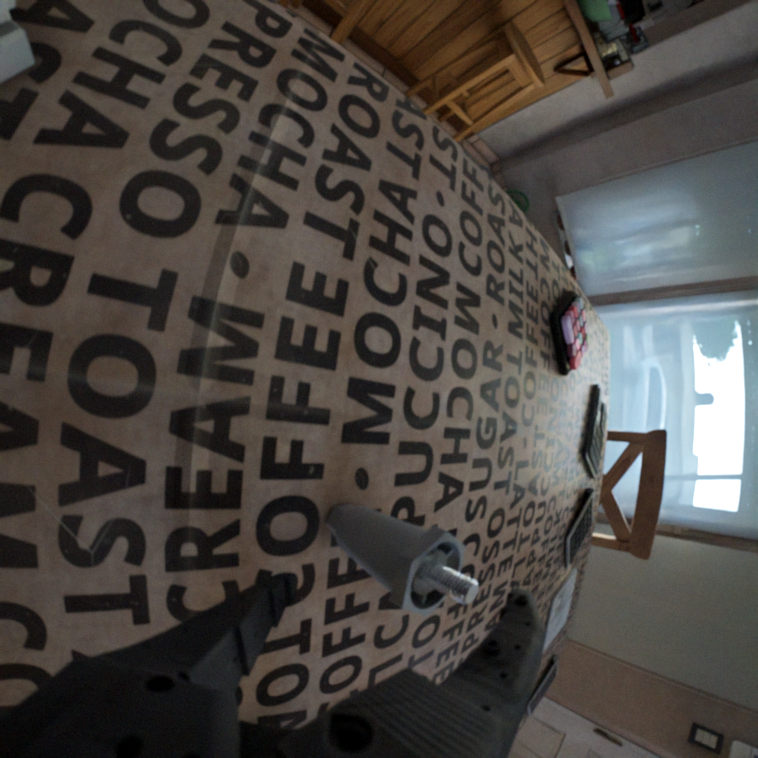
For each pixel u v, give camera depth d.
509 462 0.273
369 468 0.166
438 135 0.209
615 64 0.814
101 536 0.081
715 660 0.672
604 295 1.678
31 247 0.065
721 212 0.975
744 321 1.021
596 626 1.081
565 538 0.420
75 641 0.067
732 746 0.447
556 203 1.621
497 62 0.878
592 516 0.495
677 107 0.902
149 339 0.097
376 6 0.870
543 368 0.328
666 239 1.239
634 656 0.883
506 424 0.267
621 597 1.108
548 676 0.452
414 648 0.191
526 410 0.296
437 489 0.204
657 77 0.878
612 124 1.172
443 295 0.208
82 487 0.078
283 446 0.134
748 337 1.003
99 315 0.084
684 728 0.588
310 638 0.136
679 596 0.937
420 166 0.196
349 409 0.158
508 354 0.270
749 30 0.514
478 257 0.240
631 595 1.084
